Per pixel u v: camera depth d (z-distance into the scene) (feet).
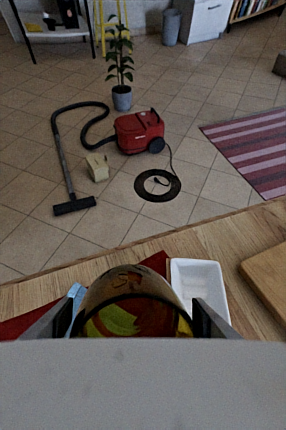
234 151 6.195
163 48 10.634
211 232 1.689
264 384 0.173
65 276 1.478
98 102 7.513
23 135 6.564
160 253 1.576
